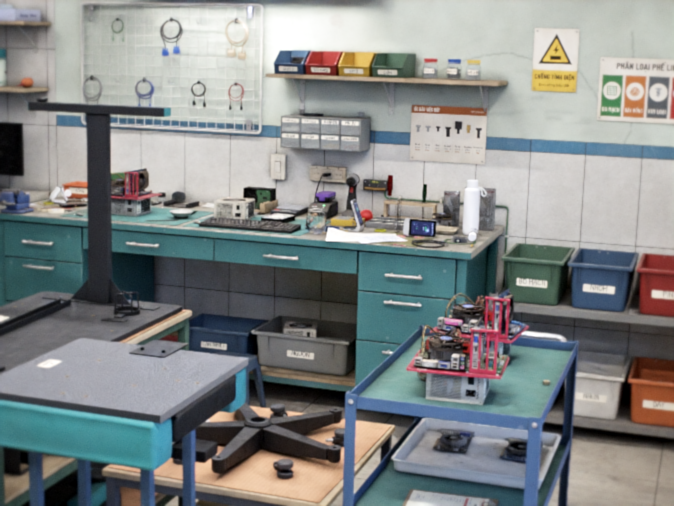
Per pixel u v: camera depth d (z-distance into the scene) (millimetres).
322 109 5517
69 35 5889
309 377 5180
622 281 4785
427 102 5347
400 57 5336
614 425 4860
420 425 3580
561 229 5245
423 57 5317
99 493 3638
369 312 4824
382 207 5503
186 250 5051
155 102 5795
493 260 5306
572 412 3491
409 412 2870
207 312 5899
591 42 5064
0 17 5737
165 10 5694
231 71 5635
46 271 5303
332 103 5496
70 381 2655
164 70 5750
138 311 3830
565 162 5189
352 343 5238
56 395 2550
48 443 2528
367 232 5035
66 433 2507
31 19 5824
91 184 3895
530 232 5293
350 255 4808
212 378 2709
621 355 5198
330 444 3616
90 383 2645
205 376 2723
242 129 5668
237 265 5800
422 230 4922
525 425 2779
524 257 5262
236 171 5716
